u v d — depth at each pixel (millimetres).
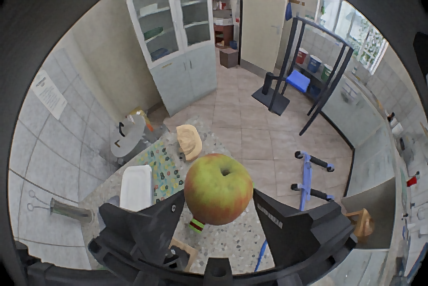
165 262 111
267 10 1116
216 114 1652
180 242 216
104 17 523
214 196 83
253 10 1283
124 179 266
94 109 700
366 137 697
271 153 1263
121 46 894
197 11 1096
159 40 1149
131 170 281
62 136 268
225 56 2204
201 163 103
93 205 254
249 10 1332
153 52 1186
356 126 855
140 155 367
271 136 1385
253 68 2130
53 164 167
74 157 329
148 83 1469
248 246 206
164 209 71
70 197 206
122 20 696
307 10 942
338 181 884
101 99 906
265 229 72
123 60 1021
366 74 574
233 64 2375
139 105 1581
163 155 362
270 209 71
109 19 581
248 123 1524
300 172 1083
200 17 1137
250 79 2098
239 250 203
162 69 1130
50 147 168
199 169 98
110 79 1036
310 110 1432
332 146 1167
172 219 80
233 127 1508
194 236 232
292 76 1176
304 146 1249
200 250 211
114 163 748
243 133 1446
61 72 271
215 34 2993
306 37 1319
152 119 1723
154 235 55
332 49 993
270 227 66
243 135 1430
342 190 801
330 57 1111
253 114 1603
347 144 1118
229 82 2069
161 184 310
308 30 1194
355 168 748
